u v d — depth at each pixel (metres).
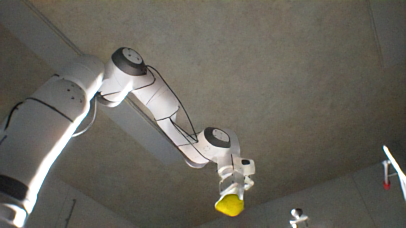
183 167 3.259
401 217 2.872
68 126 0.615
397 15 2.082
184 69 2.401
